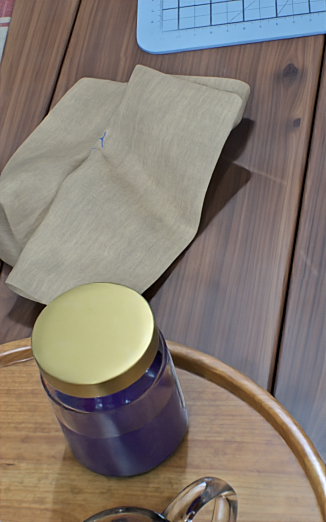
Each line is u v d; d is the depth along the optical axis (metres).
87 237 1.036
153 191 1.067
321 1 1.170
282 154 1.082
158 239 1.036
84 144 1.108
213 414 0.904
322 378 0.957
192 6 1.193
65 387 0.819
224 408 0.906
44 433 0.918
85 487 0.889
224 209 1.059
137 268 1.025
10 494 0.895
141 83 1.089
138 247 1.032
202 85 1.089
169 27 1.182
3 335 1.025
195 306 1.011
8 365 0.955
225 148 1.096
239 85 1.082
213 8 1.187
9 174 1.056
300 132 1.092
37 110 1.156
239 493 0.868
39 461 0.906
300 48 1.146
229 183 1.074
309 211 1.045
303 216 1.043
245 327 0.993
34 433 0.919
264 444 0.885
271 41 1.156
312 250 1.023
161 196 1.063
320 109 1.103
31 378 0.945
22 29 1.217
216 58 1.156
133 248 1.032
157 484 0.881
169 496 0.875
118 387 0.817
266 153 1.085
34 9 1.230
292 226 1.039
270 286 1.010
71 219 1.038
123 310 0.837
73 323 0.837
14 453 0.912
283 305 1.001
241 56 1.152
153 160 1.069
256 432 0.891
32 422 0.924
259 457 0.880
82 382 0.811
